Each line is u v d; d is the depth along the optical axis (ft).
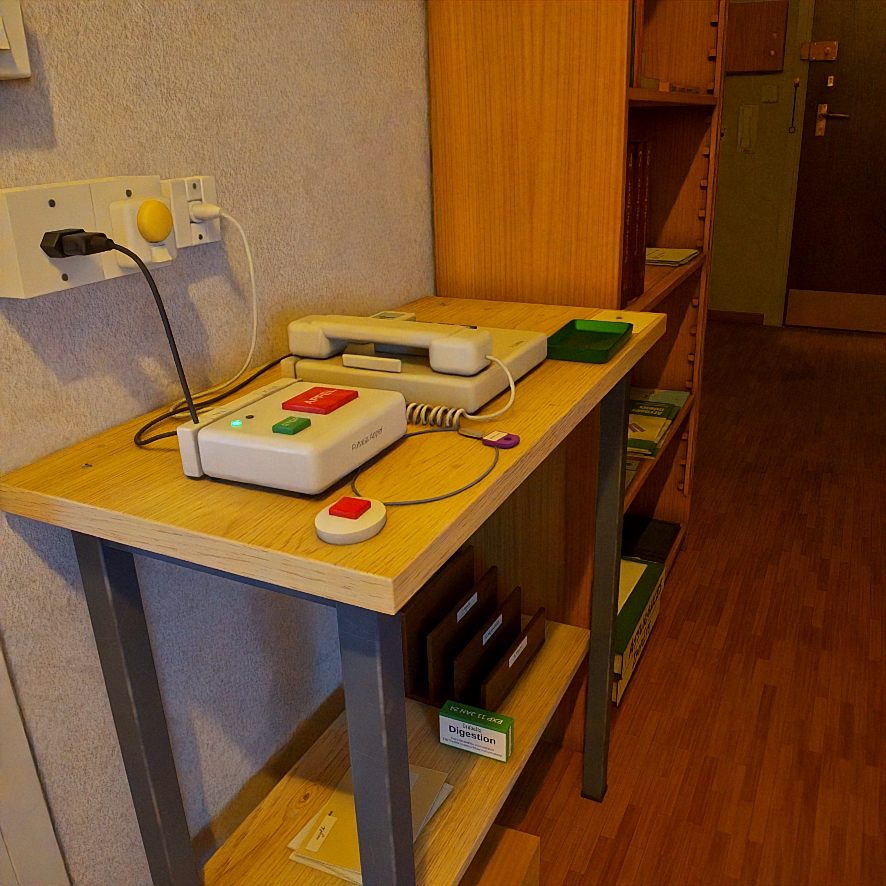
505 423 2.282
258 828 2.949
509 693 3.627
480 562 4.488
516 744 3.325
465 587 3.969
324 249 3.217
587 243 3.638
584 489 4.056
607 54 3.332
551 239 3.705
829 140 12.384
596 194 3.547
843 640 5.517
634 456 5.101
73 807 2.428
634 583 5.140
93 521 1.871
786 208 13.031
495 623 3.699
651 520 6.618
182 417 2.353
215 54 2.538
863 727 4.716
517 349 2.584
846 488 7.756
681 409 5.890
